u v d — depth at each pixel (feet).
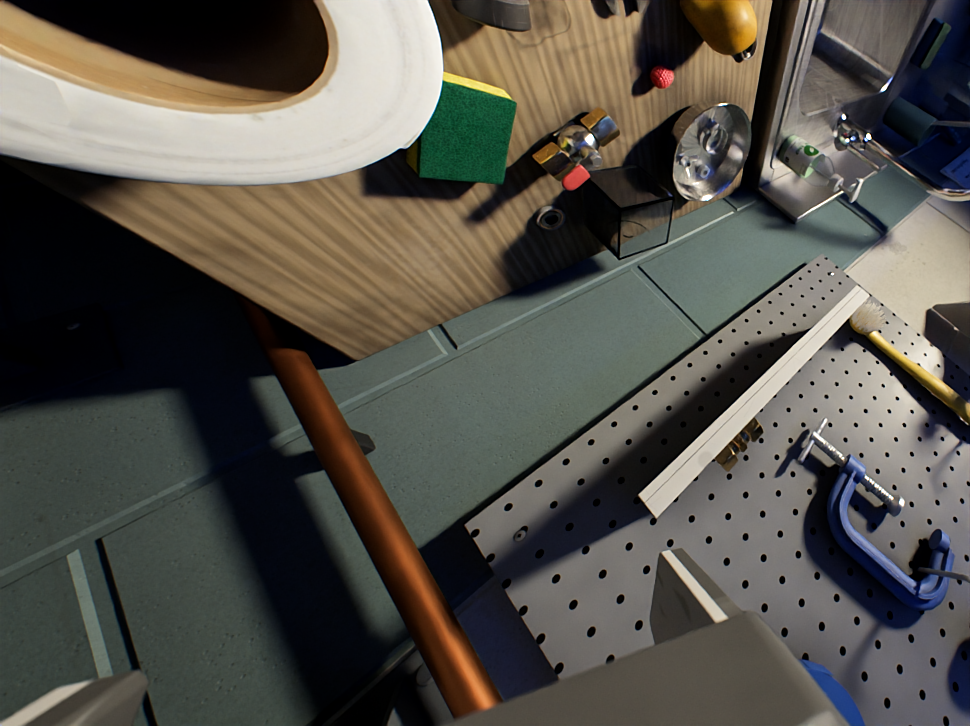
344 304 1.000
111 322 1.041
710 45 1.208
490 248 1.219
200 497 0.889
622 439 1.153
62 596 0.755
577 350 1.362
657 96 1.321
